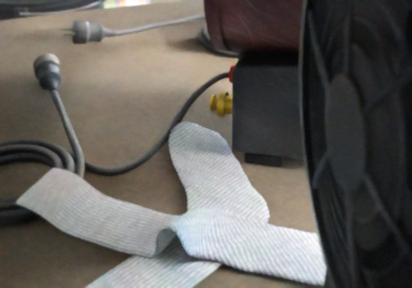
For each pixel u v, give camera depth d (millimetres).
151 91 862
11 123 794
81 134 770
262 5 590
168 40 1009
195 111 815
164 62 939
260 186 678
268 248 589
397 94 275
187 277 557
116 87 873
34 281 557
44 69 860
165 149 740
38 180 689
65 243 601
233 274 566
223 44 652
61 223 614
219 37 638
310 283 551
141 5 1148
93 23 999
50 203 623
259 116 681
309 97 441
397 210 285
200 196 656
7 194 667
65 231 610
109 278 556
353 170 319
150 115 807
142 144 750
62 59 954
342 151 334
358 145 309
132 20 1085
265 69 653
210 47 966
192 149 732
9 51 985
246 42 644
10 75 911
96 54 967
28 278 560
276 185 679
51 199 626
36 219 632
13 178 692
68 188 642
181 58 951
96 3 1374
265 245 591
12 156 714
